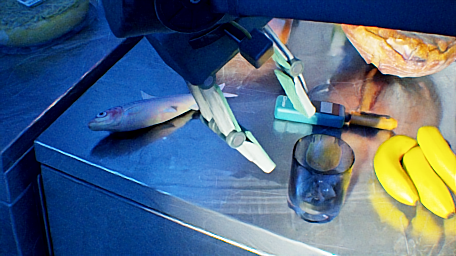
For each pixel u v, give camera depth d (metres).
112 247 1.089
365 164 1.032
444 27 0.263
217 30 0.656
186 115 1.090
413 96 1.173
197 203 0.949
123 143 1.030
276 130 1.078
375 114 1.087
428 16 0.271
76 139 1.029
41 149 1.022
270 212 0.945
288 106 1.089
